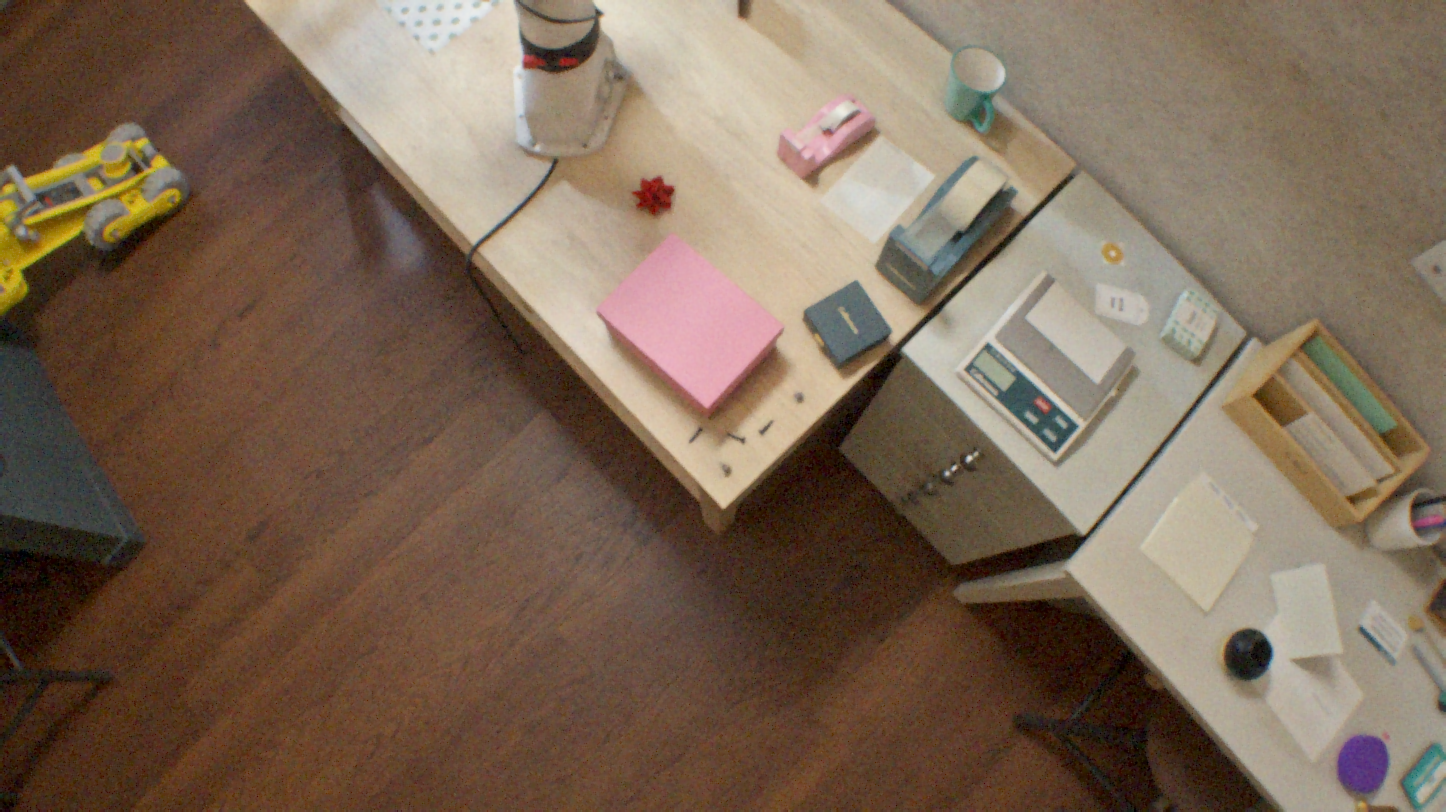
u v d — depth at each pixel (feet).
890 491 5.931
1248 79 2.982
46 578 6.124
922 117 4.235
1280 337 3.868
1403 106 2.442
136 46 7.274
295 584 6.162
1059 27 3.641
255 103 7.063
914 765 5.866
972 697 5.961
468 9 4.407
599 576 6.170
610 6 4.396
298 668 6.029
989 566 6.158
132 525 6.164
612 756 5.901
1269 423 3.631
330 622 6.102
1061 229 4.102
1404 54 2.296
